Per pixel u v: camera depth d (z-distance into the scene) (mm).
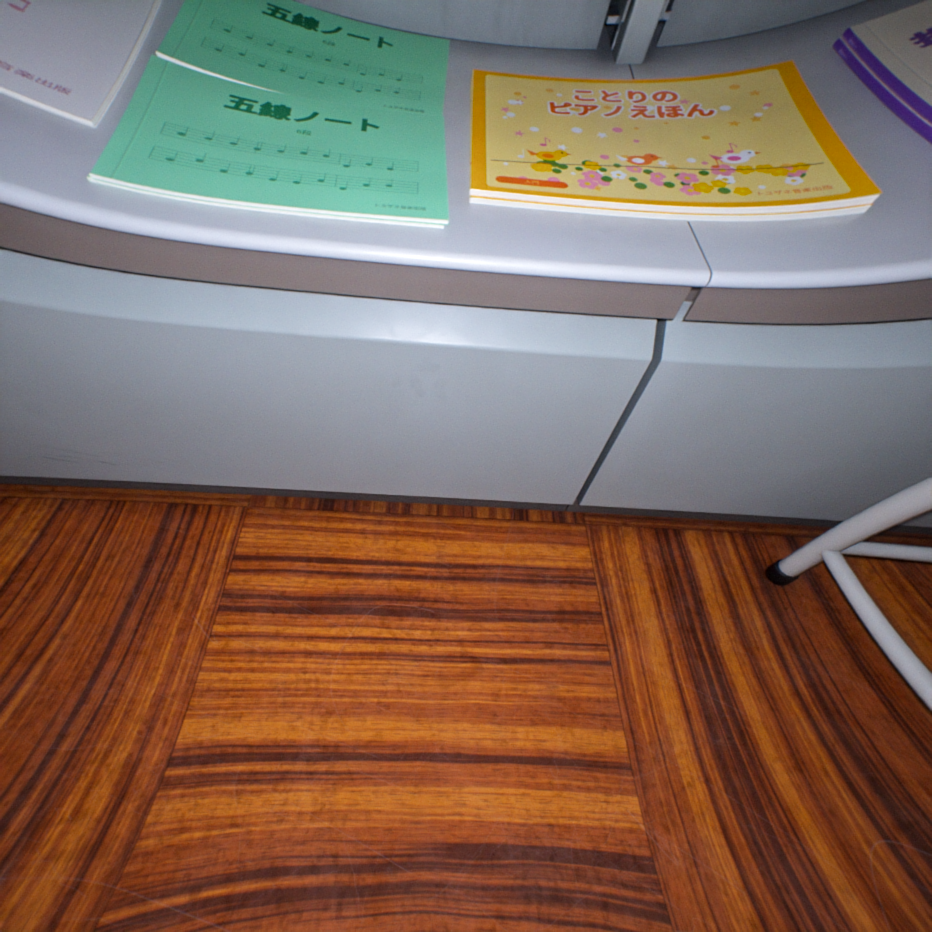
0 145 375
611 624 609
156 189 370
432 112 496
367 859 467
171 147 402
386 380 480
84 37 462
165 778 491
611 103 518
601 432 538
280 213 380
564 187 422
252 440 555
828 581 670
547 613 610
